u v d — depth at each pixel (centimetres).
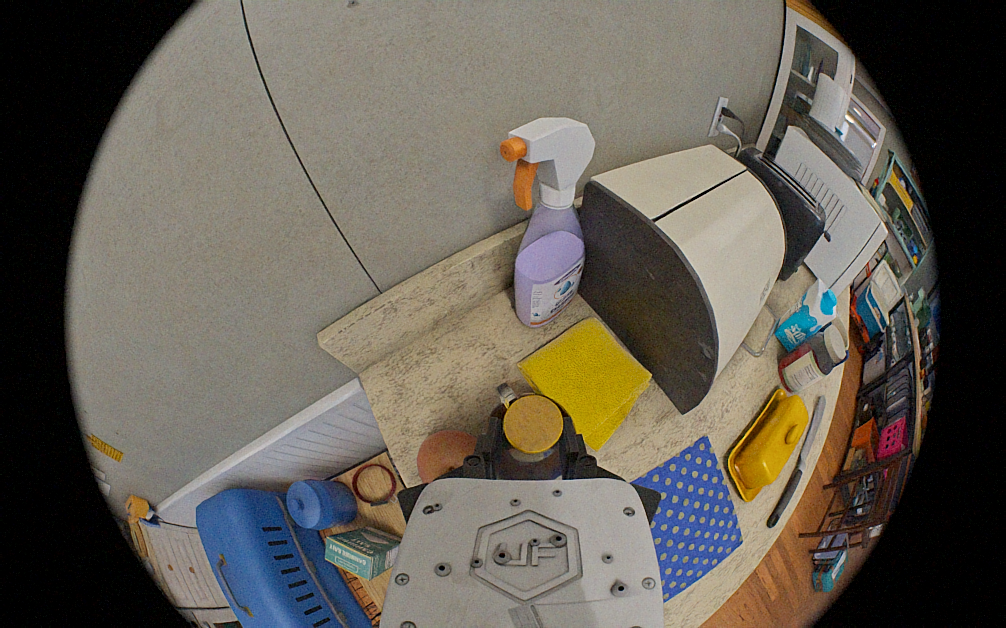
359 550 34.4
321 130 14.4
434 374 35.4
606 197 24.7
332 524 42.1
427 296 32.8
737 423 27.3
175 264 11.1
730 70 27.1
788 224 30.9
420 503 9.5
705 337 21.3
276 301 22.2
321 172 17.0
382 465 59.3
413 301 32.0
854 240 21.3
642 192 24.5
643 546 6.5
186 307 14.0
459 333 38.4
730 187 26.8
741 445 24.9
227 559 17.6
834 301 19.0
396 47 12.4
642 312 28.8
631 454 28.0
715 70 26.3
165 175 6.3
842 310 32.3
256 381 26.6
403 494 12.0
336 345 29.2
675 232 22.0
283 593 19.9
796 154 28.5
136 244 6.2
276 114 11.1
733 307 21.9
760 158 33.1
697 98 31.5
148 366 11.3
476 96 19.3
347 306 29.1
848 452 54.2
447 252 32.5
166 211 8.0
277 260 19.5
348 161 17.8
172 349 14.1
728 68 26.5
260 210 15.4
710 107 35.1
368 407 47.8
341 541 35.2
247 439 32.1
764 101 43.1
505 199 31.1
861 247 19.5
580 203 36.6
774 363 30.5
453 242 31.8
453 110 19.4
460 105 19.3
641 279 26.4
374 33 10.5
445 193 26.0
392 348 36.3
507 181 29.1
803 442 22.1
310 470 54.9
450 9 11.3
